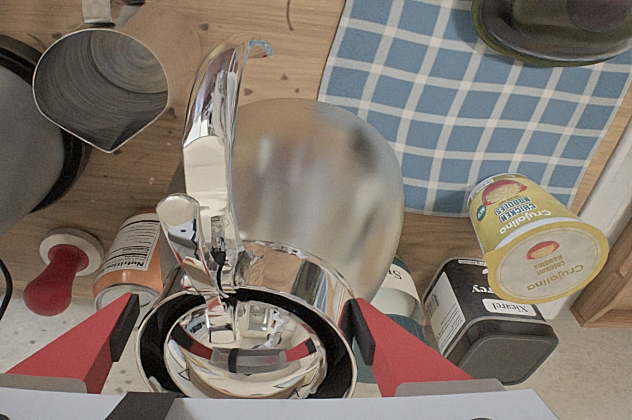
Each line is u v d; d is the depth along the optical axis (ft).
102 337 0.434
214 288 0.437
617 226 1.699
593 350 1.933
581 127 1.378
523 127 1.373
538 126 1.373
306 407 0.304
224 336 0.464
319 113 0.774
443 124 1.356
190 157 0.475
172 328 0.494
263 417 0.291
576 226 1.147
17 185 1.016
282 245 0.549
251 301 0.486
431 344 1.846
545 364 1.826
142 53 1.194
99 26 0.860
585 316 1.827
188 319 0.485
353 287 0.589
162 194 1.442
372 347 0.470
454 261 1.622
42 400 0.283
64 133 1.210
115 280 1.160
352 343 0.504
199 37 1.187
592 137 1.398
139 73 1.223
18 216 1.074
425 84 1.286
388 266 0.700
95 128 0.985
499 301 1.462
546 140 1.401
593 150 1.424
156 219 1.371
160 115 0.950
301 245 0.561
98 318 0.471
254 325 0.471
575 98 1.326
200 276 0.423
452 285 1.553
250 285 0.475
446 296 1.569
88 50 1.166
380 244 0.656
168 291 0.505
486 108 1.334
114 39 1.168
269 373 0.464
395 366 0.421
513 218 1.228
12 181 0.997
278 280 0.494
